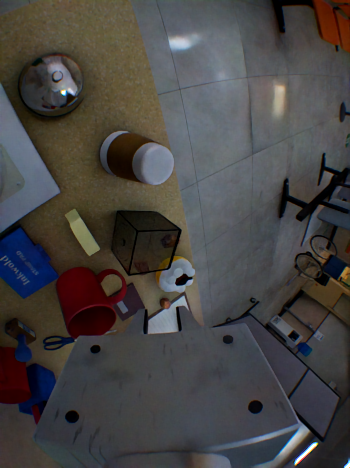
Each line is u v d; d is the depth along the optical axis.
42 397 0.348
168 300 0.519
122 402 0.078
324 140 2.082
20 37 0.145
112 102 0.249
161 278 0.432
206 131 1.200
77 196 0.294
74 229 0.278
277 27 0.962
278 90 1.304
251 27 0.904
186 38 0.820
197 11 0.736
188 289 0.571
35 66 0.153
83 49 0.192
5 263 0.267
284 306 5.154
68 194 0.286
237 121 1.275
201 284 2.052
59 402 0.076
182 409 0.072
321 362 3.947
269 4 0.809
